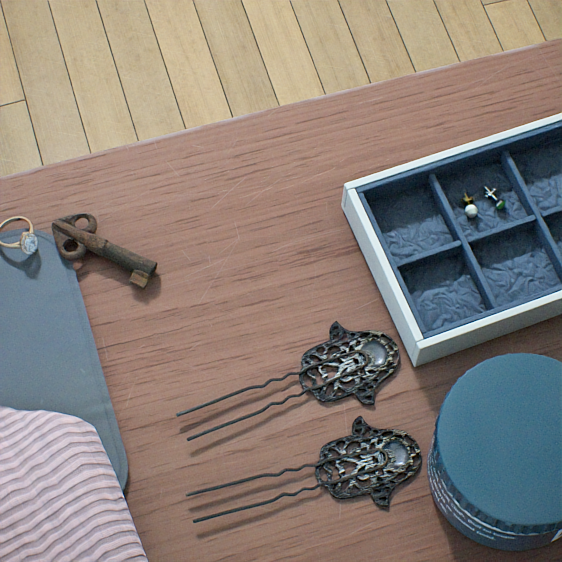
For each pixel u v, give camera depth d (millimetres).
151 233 735
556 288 705
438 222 735
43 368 699
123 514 652
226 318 717
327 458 689
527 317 708
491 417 649
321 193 748
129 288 722
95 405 692
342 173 753
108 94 1774
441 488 658
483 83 779
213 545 669
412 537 674
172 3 1833
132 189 745
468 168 747
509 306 701
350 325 718
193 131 760
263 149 757
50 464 661
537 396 654
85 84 1779
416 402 702
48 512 656
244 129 762
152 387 701
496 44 1824
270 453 689
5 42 1801
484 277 712
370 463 686
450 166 737
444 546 673
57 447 662
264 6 1836
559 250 731
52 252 725
